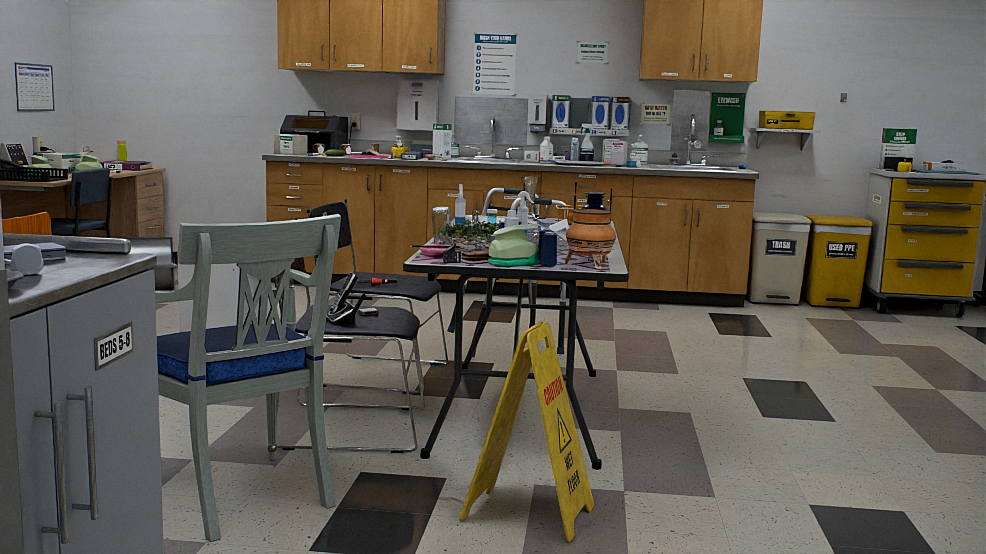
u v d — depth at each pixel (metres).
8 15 6.331
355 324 3.598
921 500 3.230
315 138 6.951
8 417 1.068
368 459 3.445
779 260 6.389
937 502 3.217
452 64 6.798
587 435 3.397
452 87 6.827
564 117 6.700
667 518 3.025
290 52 6.582
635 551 2.792
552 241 3.203
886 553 2.829
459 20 6.738
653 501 3.153
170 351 2.895
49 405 1.579
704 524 2.989
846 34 6.466
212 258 2.676
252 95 7.001
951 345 5.461
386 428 3.778
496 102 6.810
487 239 3.536
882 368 4.914
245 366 2.862
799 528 2.982
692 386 4.486
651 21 6.278
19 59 6.474
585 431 3.394
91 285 1.689
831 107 6.560
